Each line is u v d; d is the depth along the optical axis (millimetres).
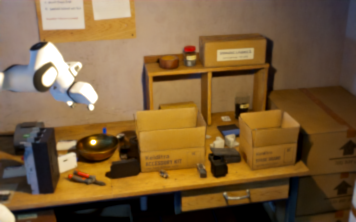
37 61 1522
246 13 2635
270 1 2636
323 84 2916
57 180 2079
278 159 2180
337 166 2350
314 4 2697
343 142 2299
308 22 2733
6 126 2605
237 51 2505
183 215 2790
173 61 2479
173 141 2116
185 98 2761
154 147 2115
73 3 2412
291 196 2253
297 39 2761
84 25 2467
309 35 2767
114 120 2723
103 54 2559
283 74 2832
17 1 2364
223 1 2581
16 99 2557
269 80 2828
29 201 1951
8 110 2572
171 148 2133
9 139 2507
